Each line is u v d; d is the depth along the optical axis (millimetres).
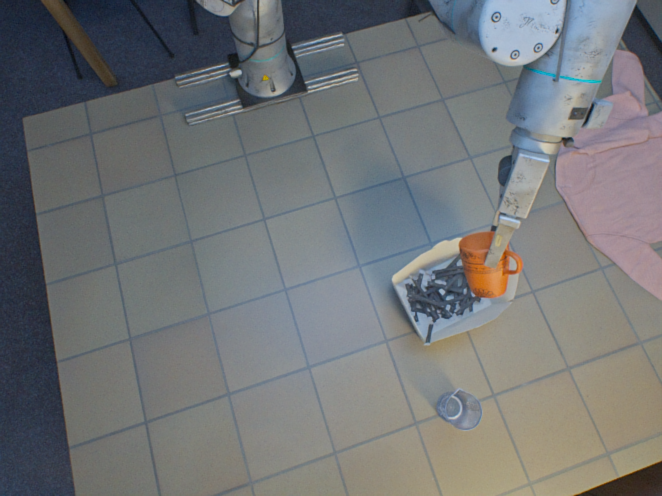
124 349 999
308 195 1115
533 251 1077
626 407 973
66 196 1107
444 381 985
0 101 2104
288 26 2252
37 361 1754
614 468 937
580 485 926
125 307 1027
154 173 1129
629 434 957
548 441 951
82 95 2119
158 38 2073
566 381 988
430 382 985
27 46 2199
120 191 1113
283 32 1022
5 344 1772
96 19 2253
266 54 1029
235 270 1056
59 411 1700
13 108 2094
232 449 940
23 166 2005
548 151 592
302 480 924
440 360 999
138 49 2201
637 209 1110
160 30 2236
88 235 1078
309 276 1053
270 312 1027
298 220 1095
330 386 980
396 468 932
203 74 1183
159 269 1054
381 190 1121
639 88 1217
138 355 995
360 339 1011
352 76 1189
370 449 943
